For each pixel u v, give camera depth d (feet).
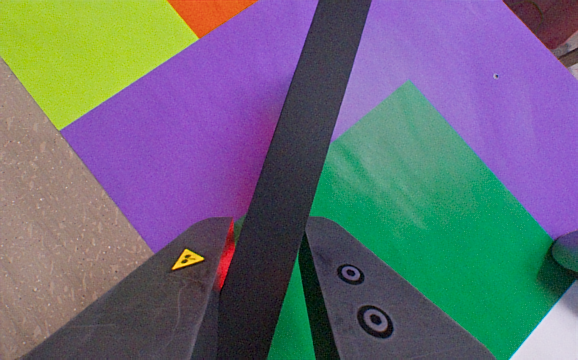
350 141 0.484
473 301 0.459
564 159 0.520
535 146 0.518
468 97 0.521
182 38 0.485
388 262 0.456
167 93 0.466
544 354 0.456
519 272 0.475
